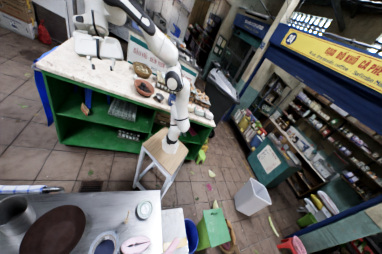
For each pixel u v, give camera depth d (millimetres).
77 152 1415
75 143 1368
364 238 2597
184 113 960
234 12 4898
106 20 577
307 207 3148
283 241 2267
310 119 3892
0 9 1783
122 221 636
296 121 4394
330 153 3565
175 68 752
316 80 2269
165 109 1407
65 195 583
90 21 531
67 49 1130
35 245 454
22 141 1221
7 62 1608
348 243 1898
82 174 1316
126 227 630
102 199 647
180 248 938
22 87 1522
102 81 1120
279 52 2938
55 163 1254
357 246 1948
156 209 755
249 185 2040
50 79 1001
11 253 428
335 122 3411
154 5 4119
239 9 4886
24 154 1173
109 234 531
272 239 2197
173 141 1136
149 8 4128
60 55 1041
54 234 498
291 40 2613
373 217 1533
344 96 1942
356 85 1776
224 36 5322
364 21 3319
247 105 4382
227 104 2566
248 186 2054
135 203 715
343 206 3239
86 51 550
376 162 2880
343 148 3221
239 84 3796
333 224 1808
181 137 1887
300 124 4279
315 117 3806
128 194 724
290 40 2631
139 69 1552
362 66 1742
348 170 3241
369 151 2853
